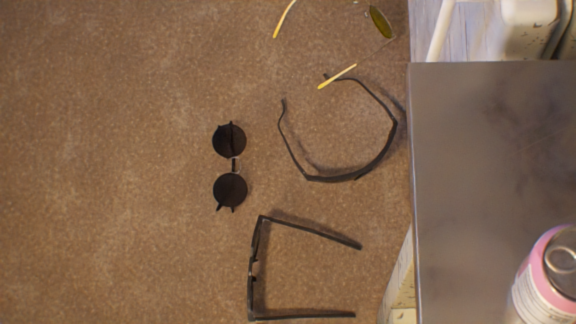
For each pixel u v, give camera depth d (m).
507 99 1.172
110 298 2.033
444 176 1.153
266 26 2.148
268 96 2.119
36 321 2.022
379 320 1.977
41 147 2.091
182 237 2.059
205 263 2.049
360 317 2.032
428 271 1.132
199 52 2.135
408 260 1.565
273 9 2.156
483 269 1.133
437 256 1.135
